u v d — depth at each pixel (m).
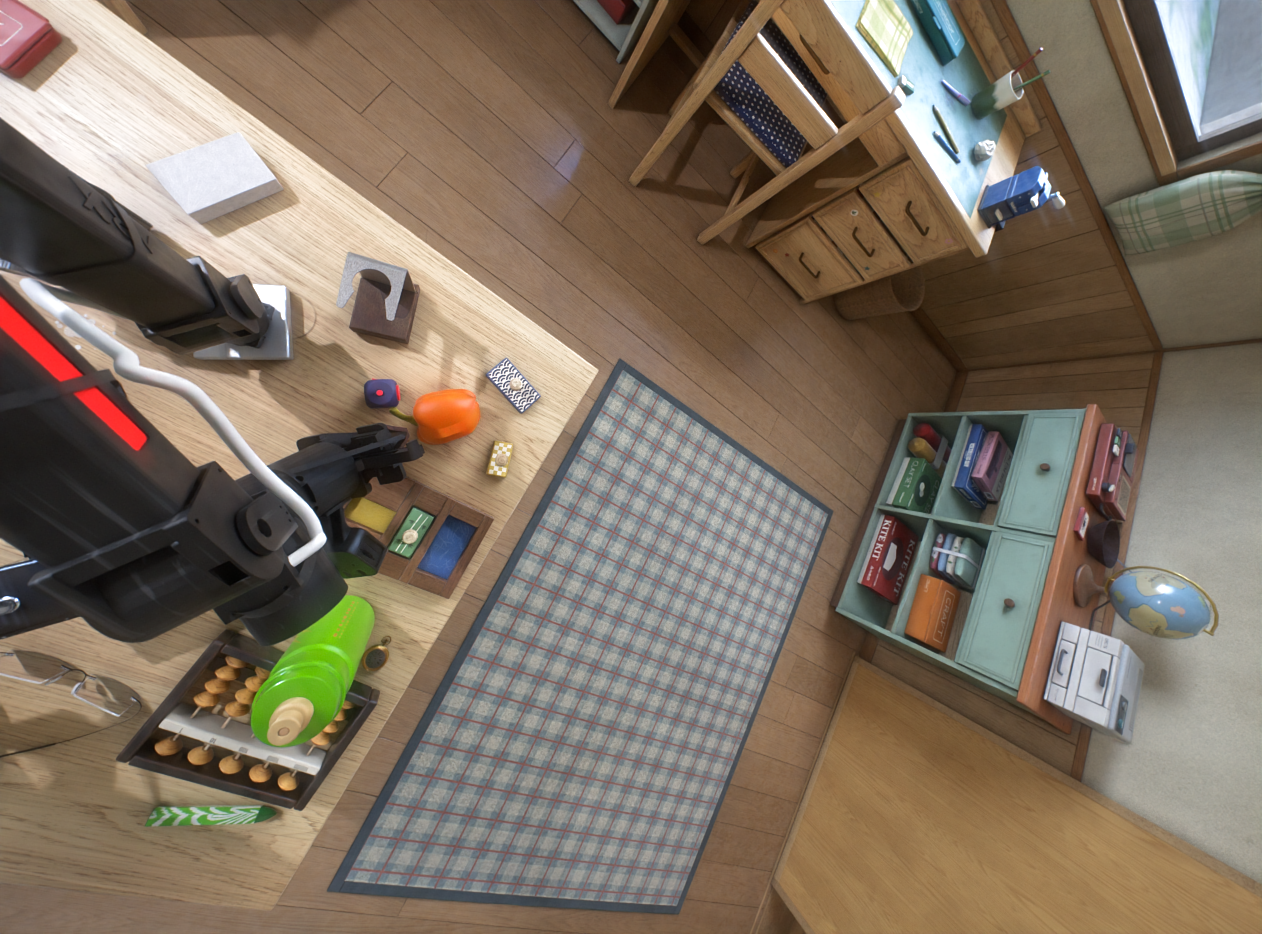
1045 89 1.257
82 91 0.417
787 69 0.973
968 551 1.685
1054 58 1.195
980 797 1.453
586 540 1.434
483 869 1.266
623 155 1.522
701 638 1.642
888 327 2.214
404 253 0.550
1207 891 1.039
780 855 1.828
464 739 1.249
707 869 1.651
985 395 2.292
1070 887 1.204
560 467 1.397
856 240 1.402
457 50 1.270
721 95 1.133
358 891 1.120
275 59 1.069
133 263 0.263
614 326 1.497
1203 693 1.228
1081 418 1.539
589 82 1.465
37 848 0.396
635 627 1.513
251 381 0.477
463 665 1.252
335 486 0.336
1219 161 1.193
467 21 1.284
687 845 1.603
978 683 1.499
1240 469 1.409
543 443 0.631
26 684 0.395
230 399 0.469
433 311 0.565
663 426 1.576
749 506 1.759
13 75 0.392
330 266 0.513
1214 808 1.113
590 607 1.437
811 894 1.670
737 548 1.728
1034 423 1.660
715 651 1.672
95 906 0.900
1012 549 1.492
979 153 1.196
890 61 1.024
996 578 1.483
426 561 0.552
